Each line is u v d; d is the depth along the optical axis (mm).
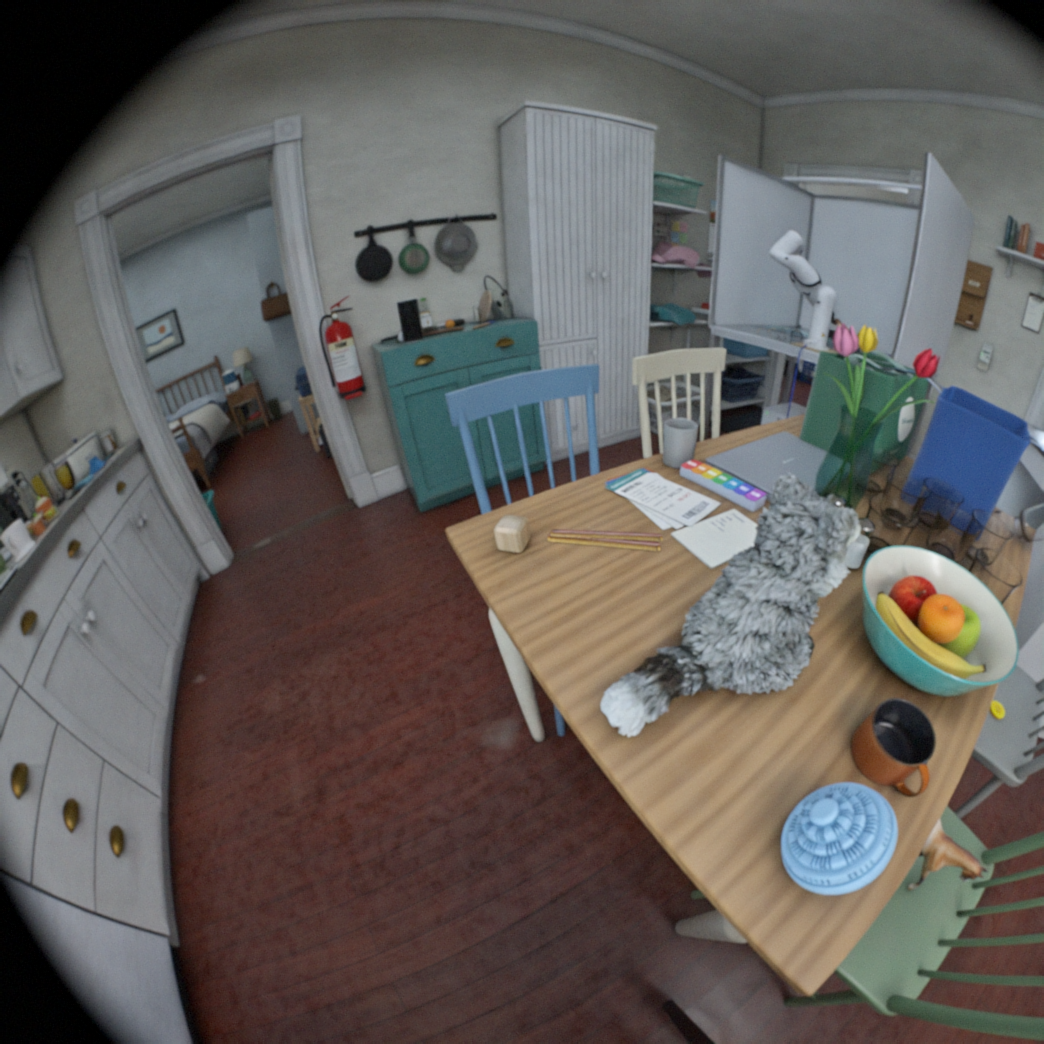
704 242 2467
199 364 2994
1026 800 834
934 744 320
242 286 2866
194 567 1539
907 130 1249
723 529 674
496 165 1478
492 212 1601
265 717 1122
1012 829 778
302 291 1340
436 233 1568
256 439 3455
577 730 415
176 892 576
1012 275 1320
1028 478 1425
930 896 430
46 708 370
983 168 1055
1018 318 1427
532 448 2242
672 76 1460
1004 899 625
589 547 642
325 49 582
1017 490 1495
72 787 369
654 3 794
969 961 530
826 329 1585
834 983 597
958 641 414
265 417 3692
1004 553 648
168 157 491
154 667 969
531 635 507
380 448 2085
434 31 768
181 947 456
